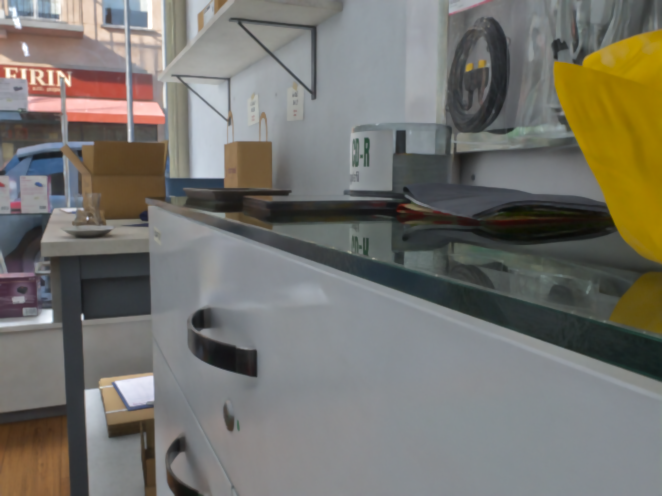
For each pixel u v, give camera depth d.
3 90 2.548
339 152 1.387
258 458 0.409
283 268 0.345
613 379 0.137
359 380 0.258
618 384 0.135
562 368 0.150
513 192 0.525
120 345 2.652
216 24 1.465
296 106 1.628
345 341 0.270
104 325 2.618
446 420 0.198
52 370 2.555
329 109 1.430
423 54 1.012
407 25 1.055
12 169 5.768
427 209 0.480
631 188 0.166
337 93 1.384
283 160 1.748
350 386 0.267
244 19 1.415
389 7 1.150
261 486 0.405
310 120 1.543
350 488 0.271
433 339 0.204
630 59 0.210
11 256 5.748
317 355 0.302
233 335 0.459
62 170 5.936
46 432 2.449
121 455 1.786
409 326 0.218
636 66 0.206
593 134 0.165
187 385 0.659
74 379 1.190
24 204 2.638
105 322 2.607
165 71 2.166
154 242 0.867
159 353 0.866
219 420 0.517
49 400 2.562
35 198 2.647
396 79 1.137
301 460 0.330
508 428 0.170
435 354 0.203
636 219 0.178
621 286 0.235
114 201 1.698
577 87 0.158
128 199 1.714
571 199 0.438
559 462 0.152
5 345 2.475
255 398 0.410
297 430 0.334
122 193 1.705
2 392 2.489
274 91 1.797
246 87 2.070
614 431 0.136
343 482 0.278
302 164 1.608
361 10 1.257
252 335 0.410
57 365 2.560
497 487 0.176
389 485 0.237
